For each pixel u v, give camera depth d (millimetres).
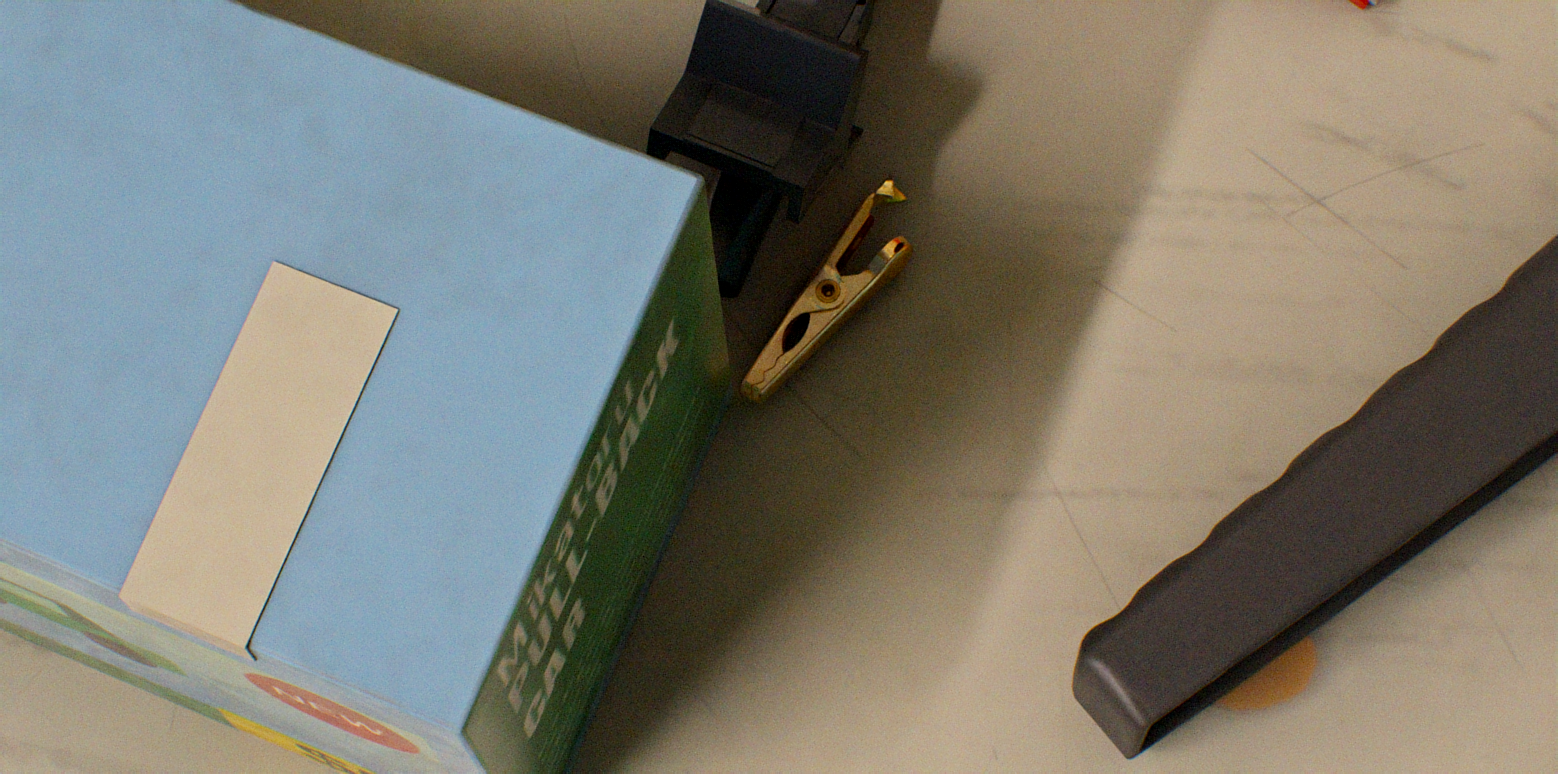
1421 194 546
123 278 445
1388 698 524
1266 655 519
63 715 531
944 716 526
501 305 442
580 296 441
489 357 440
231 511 435
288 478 436
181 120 451
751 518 536
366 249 444
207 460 437
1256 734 523
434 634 430
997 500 535
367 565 433
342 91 451
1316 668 525
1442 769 520
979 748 524
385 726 449
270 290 443
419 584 432
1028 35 556
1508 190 546
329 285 443
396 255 444
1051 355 541
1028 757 523
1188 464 535
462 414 438
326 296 442
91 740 530
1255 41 555
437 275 443
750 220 536
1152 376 539
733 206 535
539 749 488
